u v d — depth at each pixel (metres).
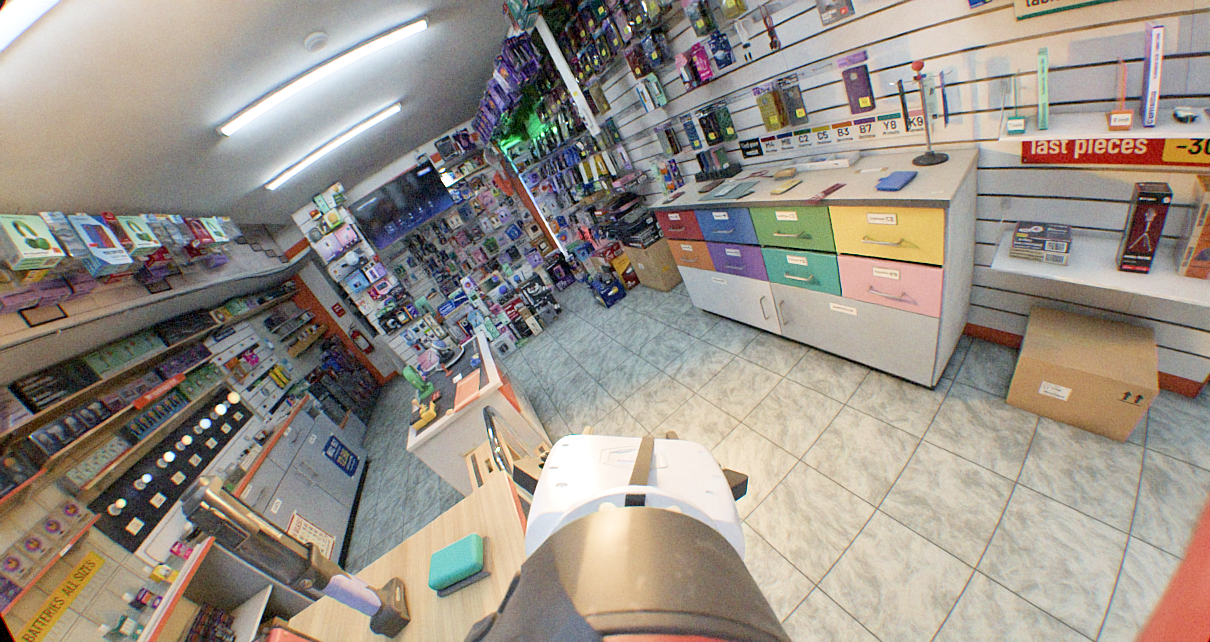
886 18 0.783
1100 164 0.504
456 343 3.473
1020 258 0.716
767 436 1.339
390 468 2.516
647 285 3.103
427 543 0.493
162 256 1.166
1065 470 0.603
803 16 0.993
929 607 0.598
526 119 3.718
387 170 3.457
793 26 1.050
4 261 0.418
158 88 0.644
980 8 0.560
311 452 2.068
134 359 1.250
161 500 1.114
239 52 0.803
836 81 1.075
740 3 1.065
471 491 1.626
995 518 0.654
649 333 2.462
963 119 0.780
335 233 2.899
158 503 1.088
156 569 0.717
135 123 0.664
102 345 1.077
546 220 4.367
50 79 0.322
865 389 1.261
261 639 0.269
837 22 0.916
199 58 0.689
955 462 0.843
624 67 1.975
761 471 1.223
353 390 3.759
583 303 3.523
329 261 2.952
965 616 0.531
